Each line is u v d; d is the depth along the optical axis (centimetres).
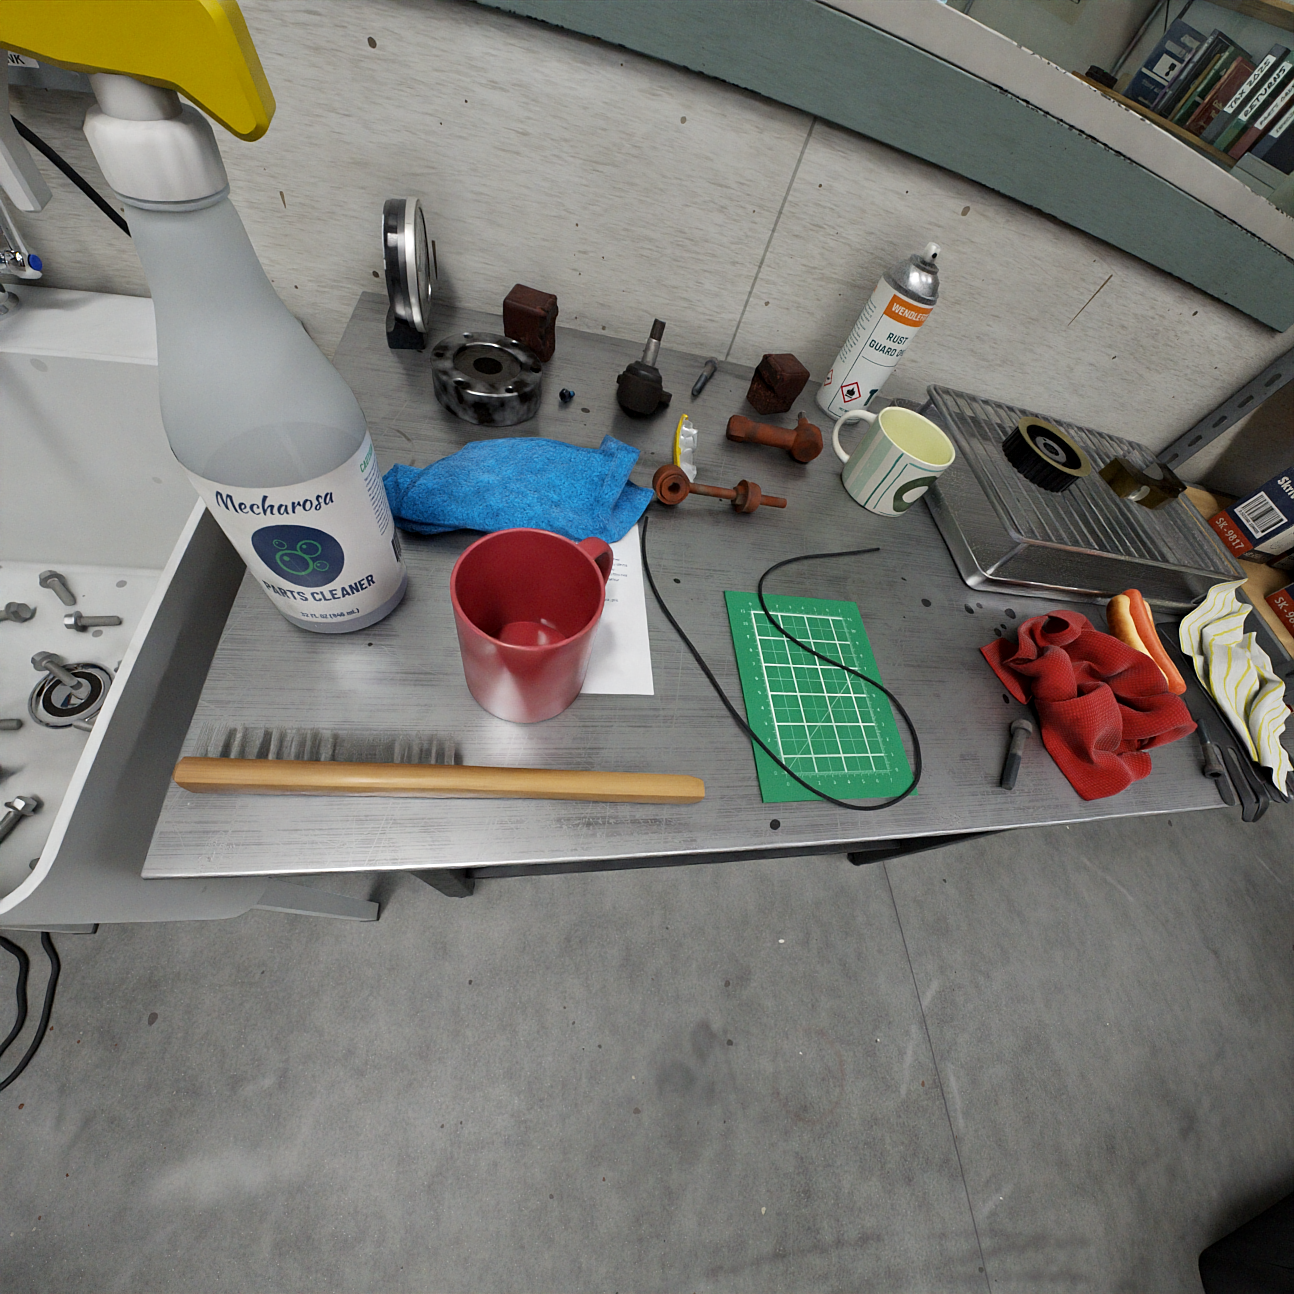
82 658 57.7
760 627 41.5
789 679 39.7
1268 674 53.1
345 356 44.9
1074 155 44.6
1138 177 46.2
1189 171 46.0
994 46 37.9
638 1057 98.2
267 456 20.7
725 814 33.3
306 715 29.4
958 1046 114.4
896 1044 111.3
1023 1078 114.4
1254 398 68.2
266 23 33.3
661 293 54.5
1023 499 63.8
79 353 42.2
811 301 56.6
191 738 27.1
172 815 25.2
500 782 28.3
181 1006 83.4
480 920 102.7
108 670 57.8
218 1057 81.6
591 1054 96.5
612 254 50.7
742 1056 102.8
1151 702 43.3
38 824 49.0
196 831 25.2
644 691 36.1
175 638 36.0
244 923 91.7
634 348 57.5
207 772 24.4
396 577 32.3
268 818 26.4
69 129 36.0
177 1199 71.7
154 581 64.5
